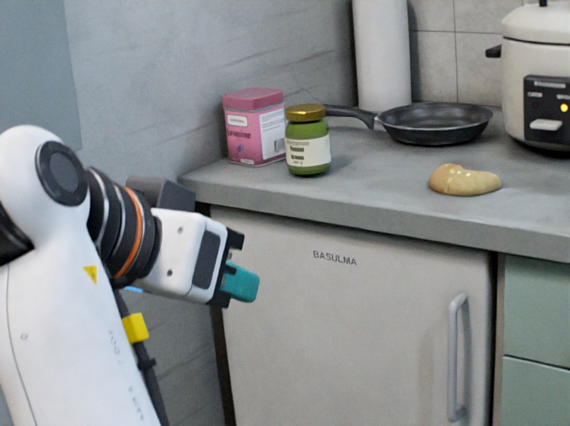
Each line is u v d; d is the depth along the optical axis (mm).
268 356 1399
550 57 1238
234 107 1369
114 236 448
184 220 478
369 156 1390
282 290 1332
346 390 1317
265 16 1500
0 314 397
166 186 507
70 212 408
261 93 1381
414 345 1208
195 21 1358
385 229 1154
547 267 1040
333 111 1528
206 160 1428
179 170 1378
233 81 1455
